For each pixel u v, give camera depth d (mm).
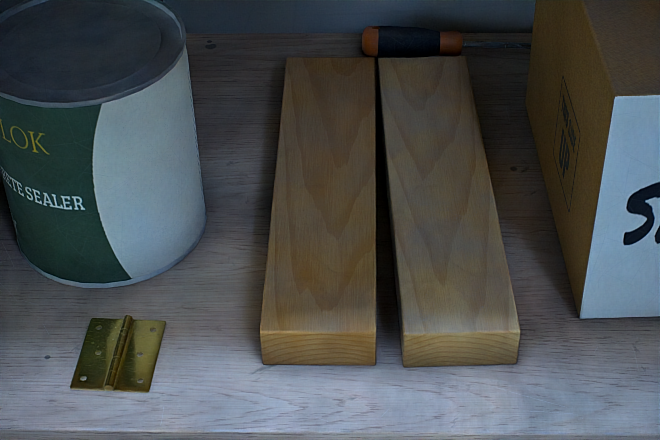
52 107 907
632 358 957
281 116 1144
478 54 1285
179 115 974
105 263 1010
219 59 1287
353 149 1103
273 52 1295
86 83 928
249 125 1197
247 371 953
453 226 1021
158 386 943
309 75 1194
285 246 1006
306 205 1045
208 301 1013
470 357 946
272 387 940
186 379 948
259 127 1195
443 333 929
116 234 992
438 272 979
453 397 930
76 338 983
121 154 945
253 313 1001
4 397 937
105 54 958
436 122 1132
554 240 1062
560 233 1053
